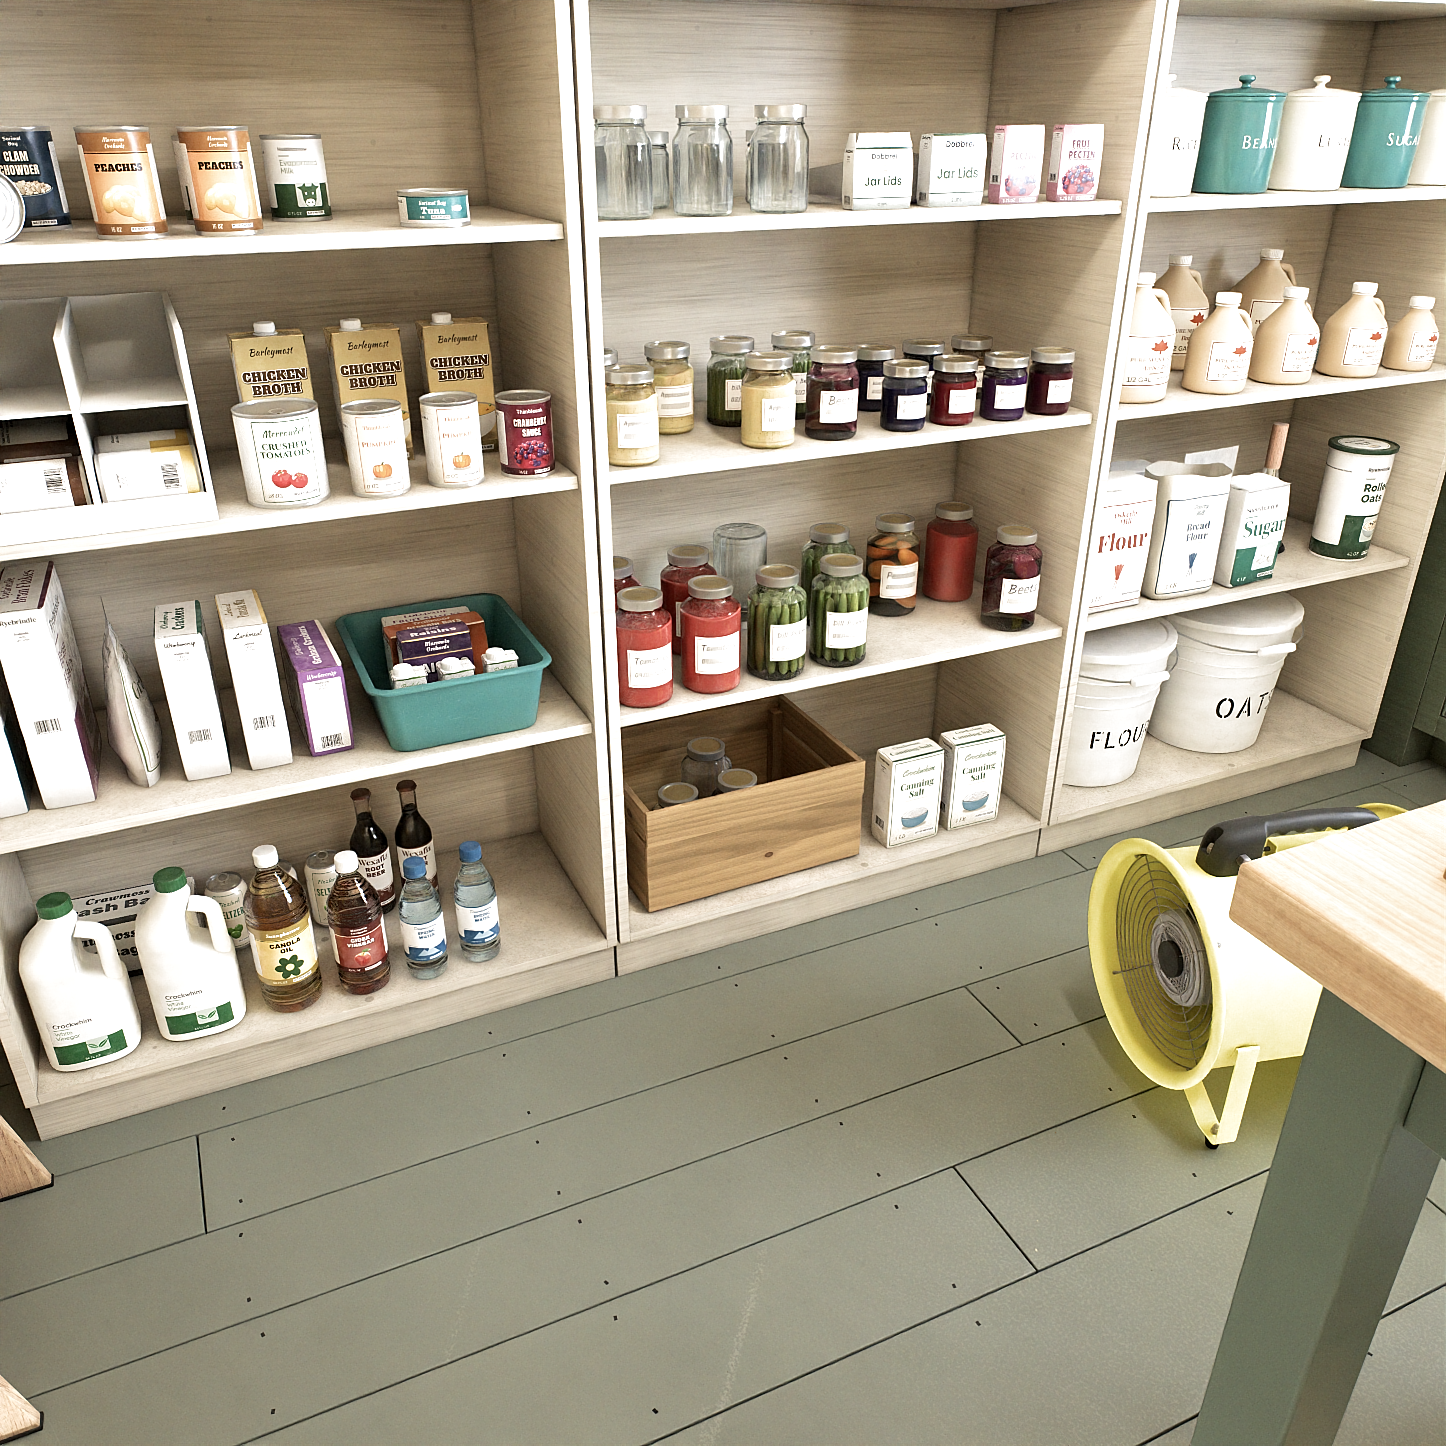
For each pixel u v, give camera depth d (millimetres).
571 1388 1401
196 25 1557
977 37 2002
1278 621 2425
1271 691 2527
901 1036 1930
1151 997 1861
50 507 1395
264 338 1580
